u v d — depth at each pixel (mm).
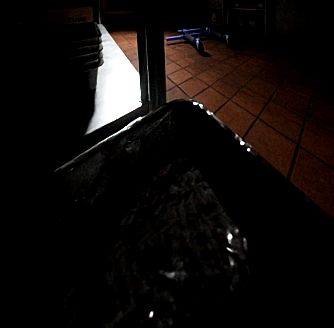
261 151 475
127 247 121
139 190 157
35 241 112
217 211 140
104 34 1320
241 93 773
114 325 92
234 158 150
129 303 98
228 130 165
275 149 481
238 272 108
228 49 1472
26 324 92
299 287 98
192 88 829
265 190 124
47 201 120
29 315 95
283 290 101
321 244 95
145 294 101
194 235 126
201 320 92
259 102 702
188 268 110
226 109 662
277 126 567
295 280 100
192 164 181
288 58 1212
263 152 472
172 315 94
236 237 124
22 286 103
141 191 156
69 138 304
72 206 128
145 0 286
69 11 951
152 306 97
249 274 107
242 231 127
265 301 98
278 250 110
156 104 295
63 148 285
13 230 107
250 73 981
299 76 928
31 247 110
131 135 169
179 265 112
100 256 117
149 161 175
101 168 146
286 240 108
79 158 139
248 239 122
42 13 862
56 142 296
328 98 718
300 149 479
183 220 135
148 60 293
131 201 149
